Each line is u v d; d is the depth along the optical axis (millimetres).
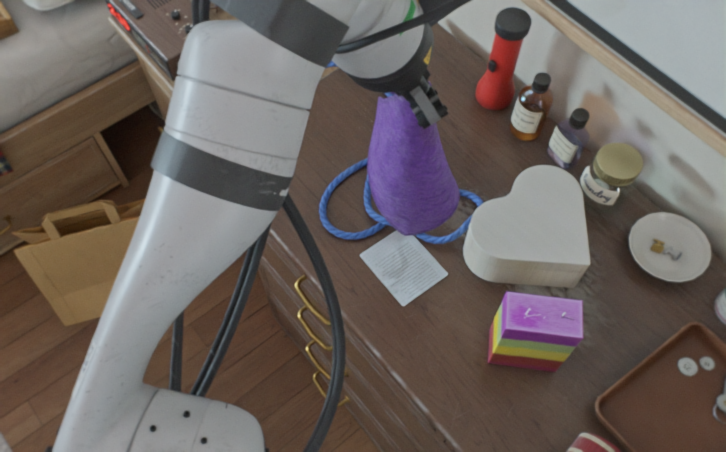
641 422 930
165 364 1851
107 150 1942
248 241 373
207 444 377
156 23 1445
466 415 937
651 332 993
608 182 1017
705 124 930
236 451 378
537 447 918
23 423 1782
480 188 1104
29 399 1810
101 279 1847
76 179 1941
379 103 802
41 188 1880
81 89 1768
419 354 977
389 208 844
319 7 339
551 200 1000
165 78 1464
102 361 361
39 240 1754
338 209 1086
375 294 1019
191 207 350
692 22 860
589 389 954
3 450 1746
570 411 940
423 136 732
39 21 1644
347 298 1016
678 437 922
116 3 1470
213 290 1950
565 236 973
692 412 937
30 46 1621
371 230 1056
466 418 935
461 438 923
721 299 990
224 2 343
